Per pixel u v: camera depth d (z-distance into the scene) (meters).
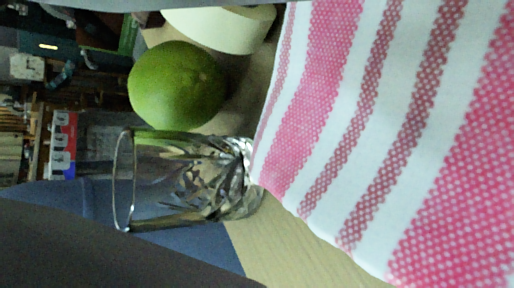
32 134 2.533
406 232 0.076
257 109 0.173
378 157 0.091
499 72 0.070
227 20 0.135
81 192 0.903
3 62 3.030
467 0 0.076
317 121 0.113
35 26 2.089
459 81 0.077
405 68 0.088
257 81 0.174
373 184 0.089
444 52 0.080
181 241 0.944
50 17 2.242
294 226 0.141
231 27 0.137
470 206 0.070
